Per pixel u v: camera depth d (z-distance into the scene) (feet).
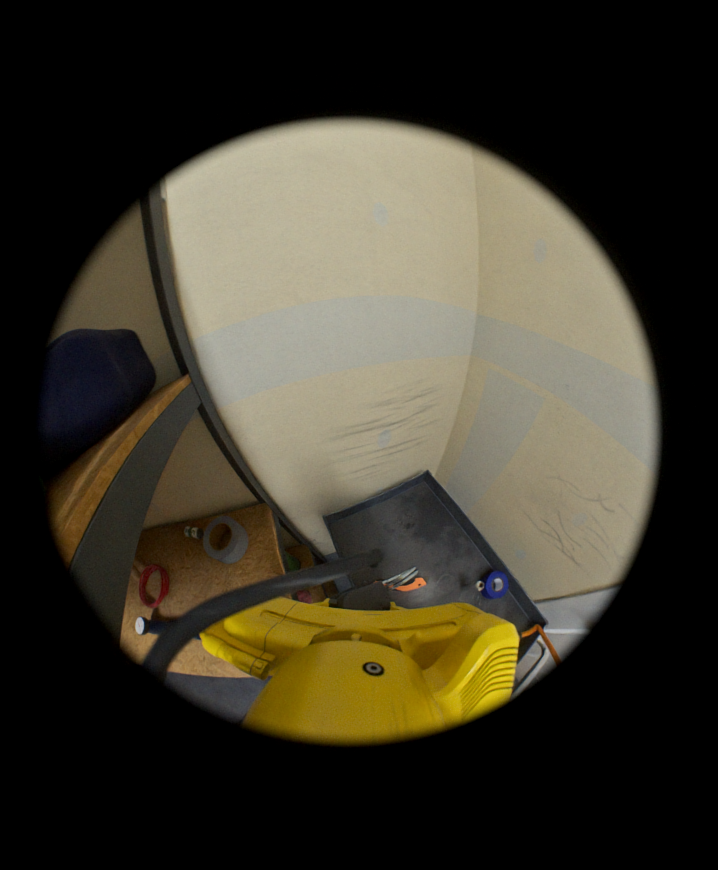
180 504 1.194
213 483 1.244
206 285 0.533
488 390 1.485
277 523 1.455
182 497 1.166
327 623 0.259
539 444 1.024
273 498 1.631
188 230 0.289
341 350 1.082
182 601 0.628
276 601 0.330
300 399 1.175
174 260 0.354
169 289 0.385
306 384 1.130
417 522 1.839
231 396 0.958
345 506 2.229
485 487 1.791
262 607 0.275
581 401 0.572
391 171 0.331
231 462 1.151
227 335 0.751
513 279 0.720
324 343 1.014
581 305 0.338
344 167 0.294
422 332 1.202
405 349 1.244
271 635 0.174
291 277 0.704
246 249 0.507
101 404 0.218
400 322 1.096
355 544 1.721
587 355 0.437
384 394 1.423
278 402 1.122
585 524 0.516
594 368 0.413
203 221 0.297
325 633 0.194
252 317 0.758
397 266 0.828
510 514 1.410
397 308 1.023
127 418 0.369
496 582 1.007
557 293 0.458
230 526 1.152
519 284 0.699
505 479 1.475
